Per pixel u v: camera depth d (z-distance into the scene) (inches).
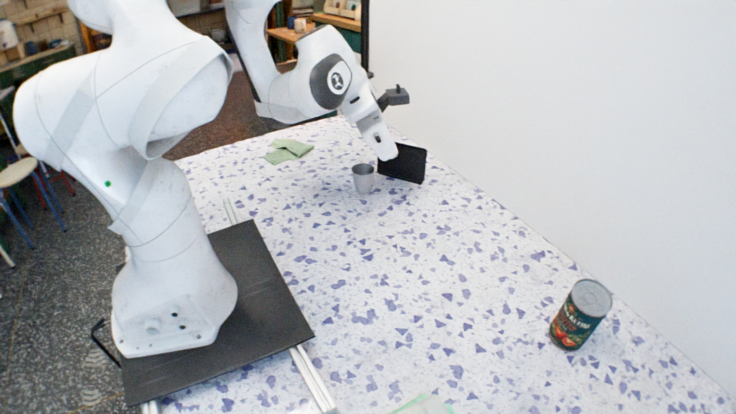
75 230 66.26
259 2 19.06
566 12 18.56
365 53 40.19
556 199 24.45
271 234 26.56
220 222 27.47
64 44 104.50
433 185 32.08
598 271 22.47
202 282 17.19
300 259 24.60
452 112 31.70
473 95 28.67
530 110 24.09
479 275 23.59
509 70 24.47
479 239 26.48
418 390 17.03
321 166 34.35
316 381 16.59
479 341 19.41
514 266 24.19
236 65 155.90
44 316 46.74
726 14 10.53
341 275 23.55
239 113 116.35
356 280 23.23
